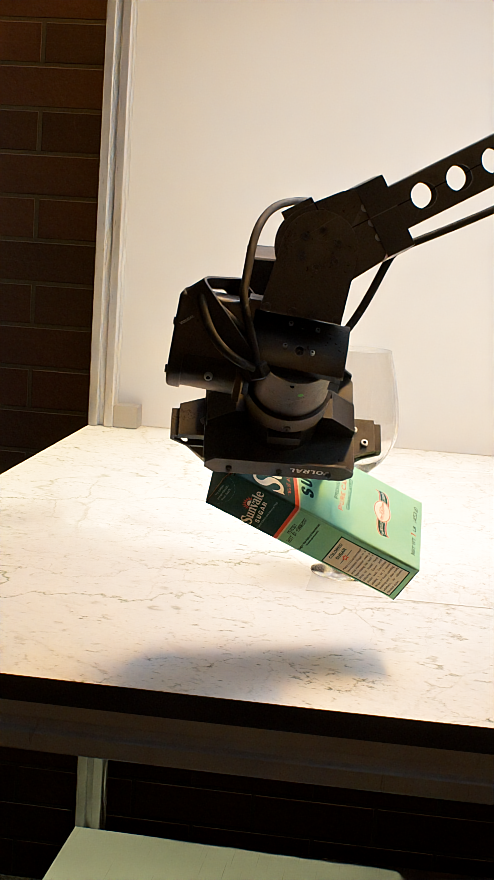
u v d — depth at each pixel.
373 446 1.041
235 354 0.911
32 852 2.549
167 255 2.144
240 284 0.928
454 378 2.111
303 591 1.292
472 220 0.985
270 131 2.090
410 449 2.135
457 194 0.927
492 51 2.024
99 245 2.117
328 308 0.919
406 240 0.916
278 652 1.108
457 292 2.089
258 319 0.937
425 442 2.133
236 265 2.131
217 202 2.120
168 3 2.081
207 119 2.101
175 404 2.181
